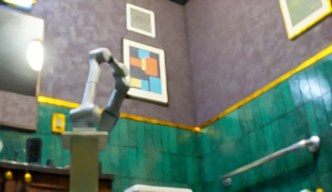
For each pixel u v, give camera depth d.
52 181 1.805
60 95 2.561
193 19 3.415
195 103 3.161
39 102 2.460
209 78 3.069
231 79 2.848
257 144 2.514
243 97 2.707
